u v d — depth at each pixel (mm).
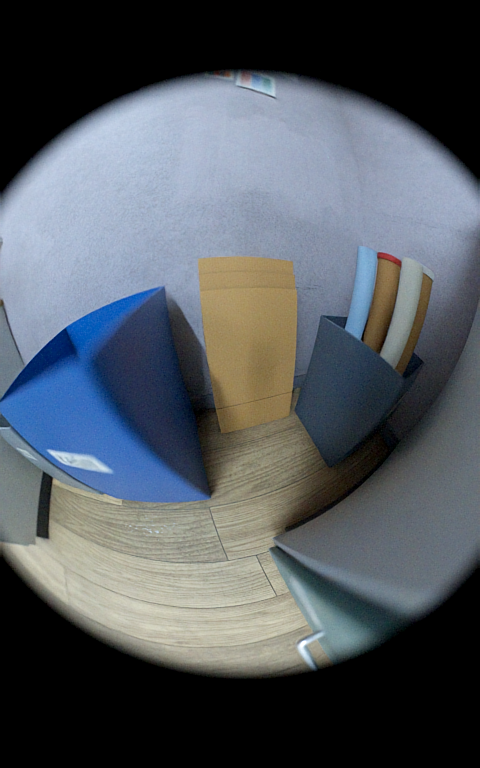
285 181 164
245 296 357
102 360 70
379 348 358
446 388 133
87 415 69
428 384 238
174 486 194
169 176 94
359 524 76
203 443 487
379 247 268
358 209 213
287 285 379
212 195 182
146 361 160
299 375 662
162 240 233
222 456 454
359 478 343
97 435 82
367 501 127
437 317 158
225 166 109
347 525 94
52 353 150
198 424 546
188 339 427
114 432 87
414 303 136
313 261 370
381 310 295
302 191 191
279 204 229
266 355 443
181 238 248
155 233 212
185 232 240
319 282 423
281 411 556
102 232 130
